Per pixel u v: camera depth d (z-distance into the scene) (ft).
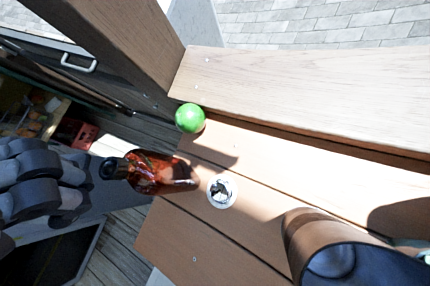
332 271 0.906
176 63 1.417
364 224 0.916
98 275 4.925
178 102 1.444
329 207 0.971
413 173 0.911
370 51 0.959
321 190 1.001
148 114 5.505
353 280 0.843
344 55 0.996
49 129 5.209
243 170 1.179
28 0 0.926
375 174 0.948
